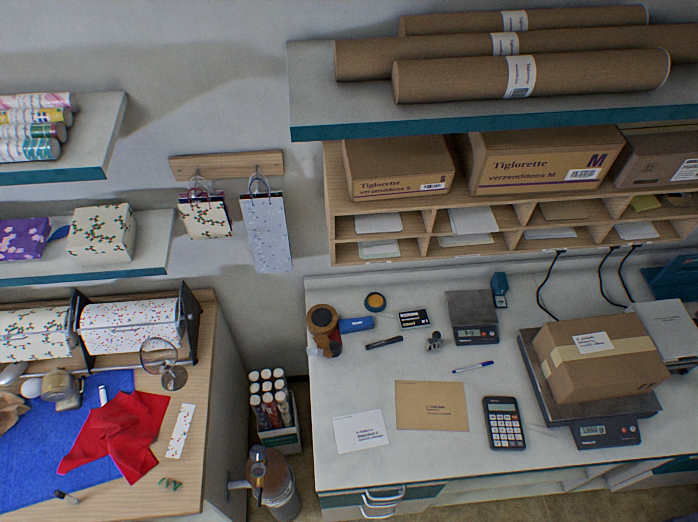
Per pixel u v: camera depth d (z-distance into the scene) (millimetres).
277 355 2281
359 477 1412
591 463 1441
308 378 2521
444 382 1587
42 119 977
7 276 1263
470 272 1812
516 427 1480
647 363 1407
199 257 1615
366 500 1613
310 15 994
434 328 1710
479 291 1760
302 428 2399
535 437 1482
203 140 1226
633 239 1326
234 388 2040
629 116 900
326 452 1454
